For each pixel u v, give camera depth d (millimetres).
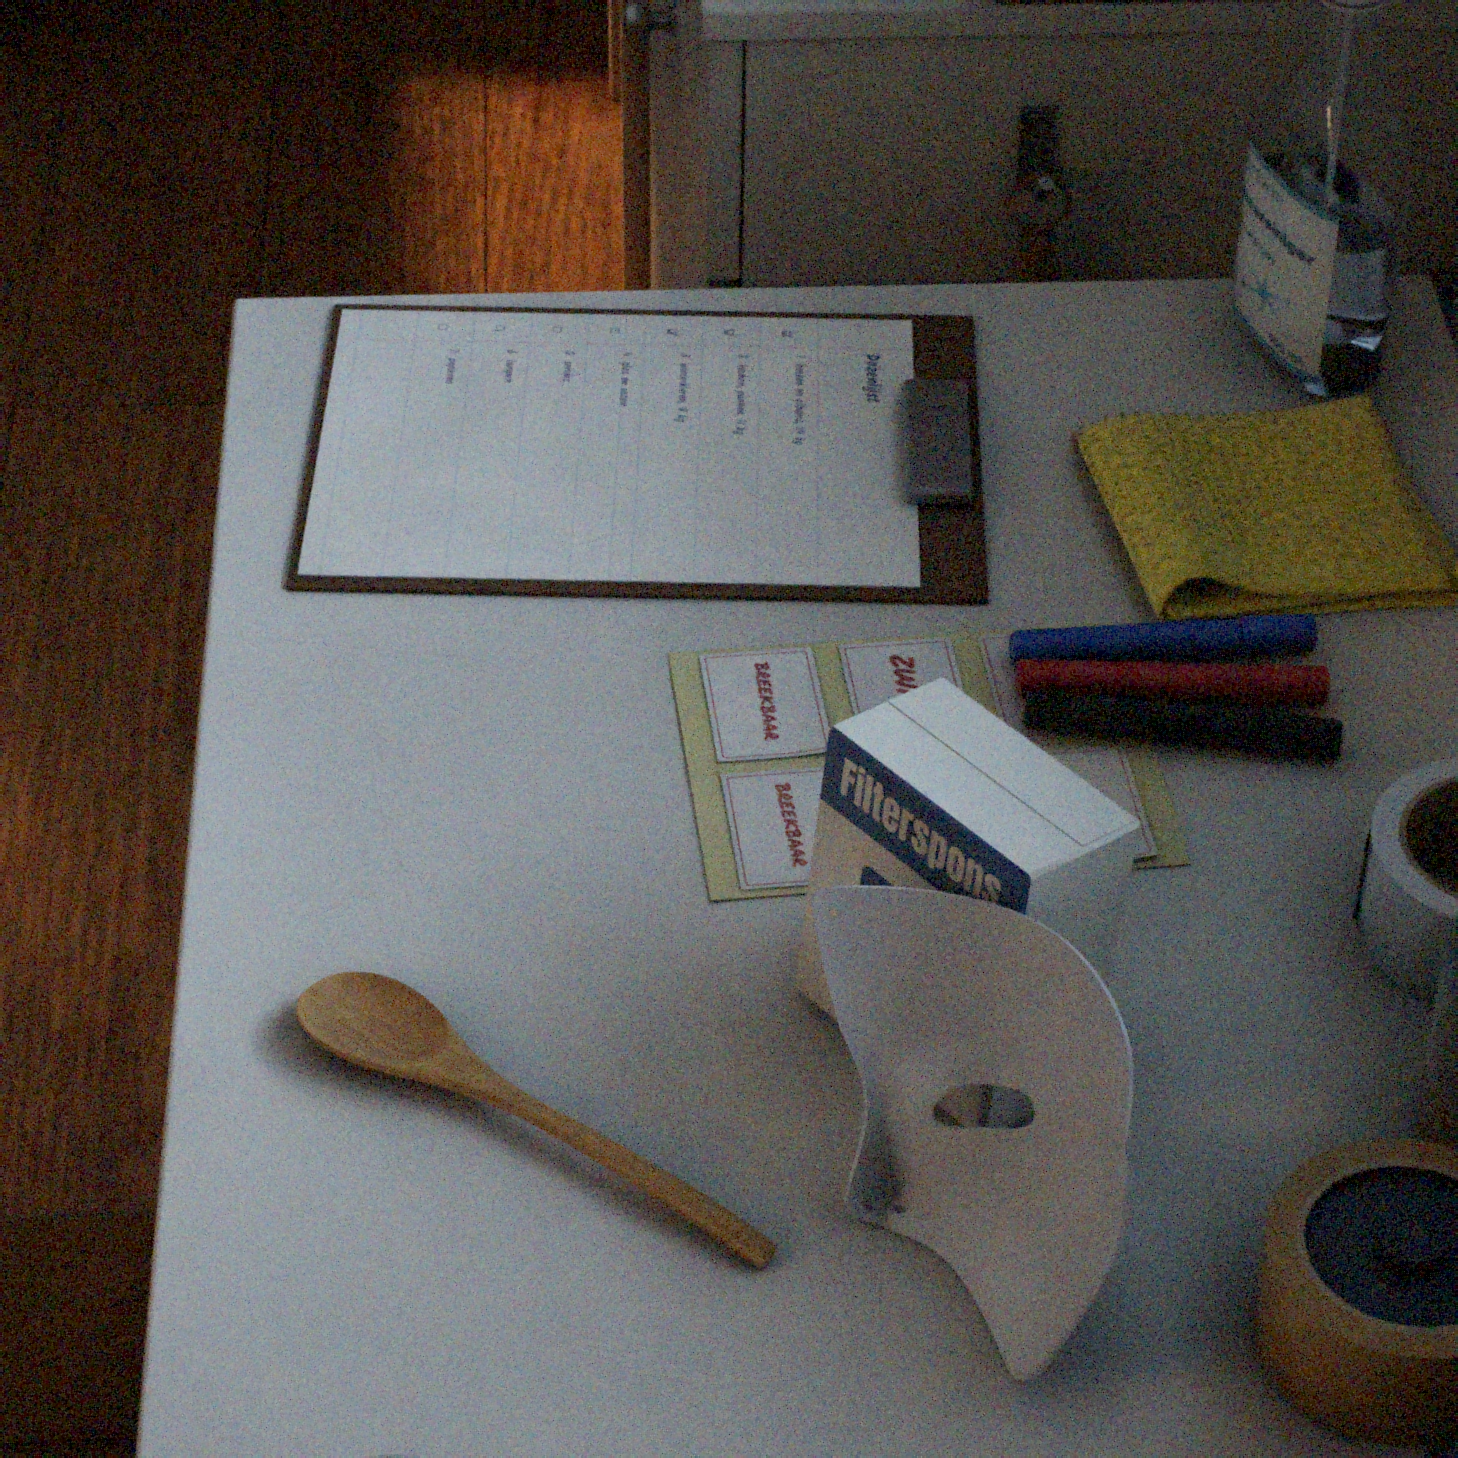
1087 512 1746
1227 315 1869
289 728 1624
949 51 1917
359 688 1645
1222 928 1536
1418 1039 1489
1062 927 1392
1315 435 1778
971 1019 1392
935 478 1743
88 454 3025
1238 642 1655
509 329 1846
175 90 3448
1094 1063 1338
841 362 1828
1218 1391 1354
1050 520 1741
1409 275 1898
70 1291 1795
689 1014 1495
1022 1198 1381
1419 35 1925
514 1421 1340
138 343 3143
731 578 1699
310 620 1680
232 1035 1483
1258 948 1527
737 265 1998
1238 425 1779
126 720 2778
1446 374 1833
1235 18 1909
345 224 3283
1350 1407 1327
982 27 1905
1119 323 1863
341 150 3373
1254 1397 1352
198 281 3213
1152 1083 1469
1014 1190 1383
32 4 3562
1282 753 1612
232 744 1616
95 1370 1830
